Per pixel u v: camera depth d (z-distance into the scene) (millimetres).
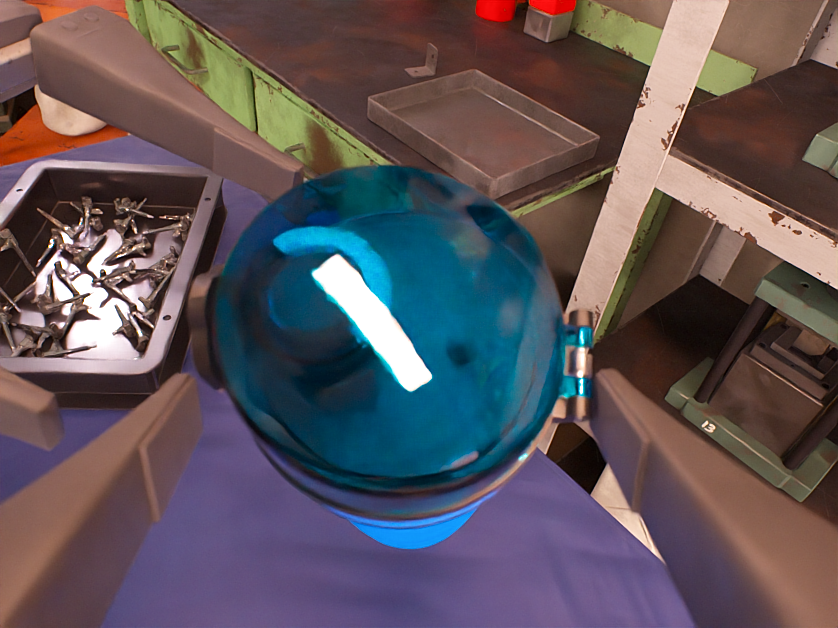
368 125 829
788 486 825
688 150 645
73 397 499
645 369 972
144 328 560
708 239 1081
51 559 79
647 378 959
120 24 206
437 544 455
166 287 600
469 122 854
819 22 833
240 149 189
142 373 471
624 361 981
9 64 190
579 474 1272
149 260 626
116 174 663
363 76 939
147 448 106
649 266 1416
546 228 1614
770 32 1040
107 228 656
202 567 427
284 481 480
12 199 608
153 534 440
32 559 78
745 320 785
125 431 108
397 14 1148
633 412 117
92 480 94
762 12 1037
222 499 464
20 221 607
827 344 755
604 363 973
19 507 88
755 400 828
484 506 481
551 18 1083
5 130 2212
